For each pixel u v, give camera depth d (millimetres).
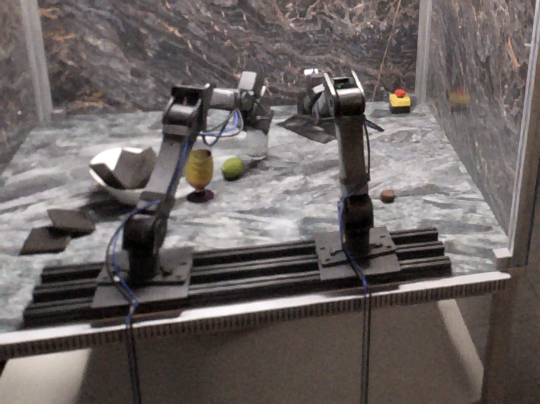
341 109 1575
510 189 1773
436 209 1910
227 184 1952
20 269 1541
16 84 2056
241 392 1852
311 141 2249
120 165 1791
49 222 1715
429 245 1700
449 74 2303
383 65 2569
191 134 1553
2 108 1937
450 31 2276
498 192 1863
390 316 2180
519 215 1628
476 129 2035
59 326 1389
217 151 2136
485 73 1941
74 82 2271
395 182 2033
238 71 2418
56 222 1639
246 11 2351
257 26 2380
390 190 1937
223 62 2391
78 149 2083
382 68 2572
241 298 1503
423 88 2609
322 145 2228
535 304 2636
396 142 2288
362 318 2162
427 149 2256
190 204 1840
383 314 2187
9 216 1727
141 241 1458
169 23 2291
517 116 1711
